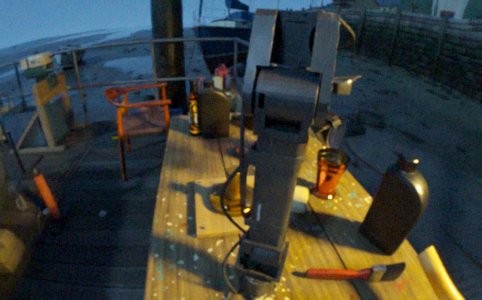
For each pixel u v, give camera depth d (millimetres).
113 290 1048
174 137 931
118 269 1171
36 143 2238
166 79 2806
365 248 471
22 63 1891
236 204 554
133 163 2138
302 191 620
